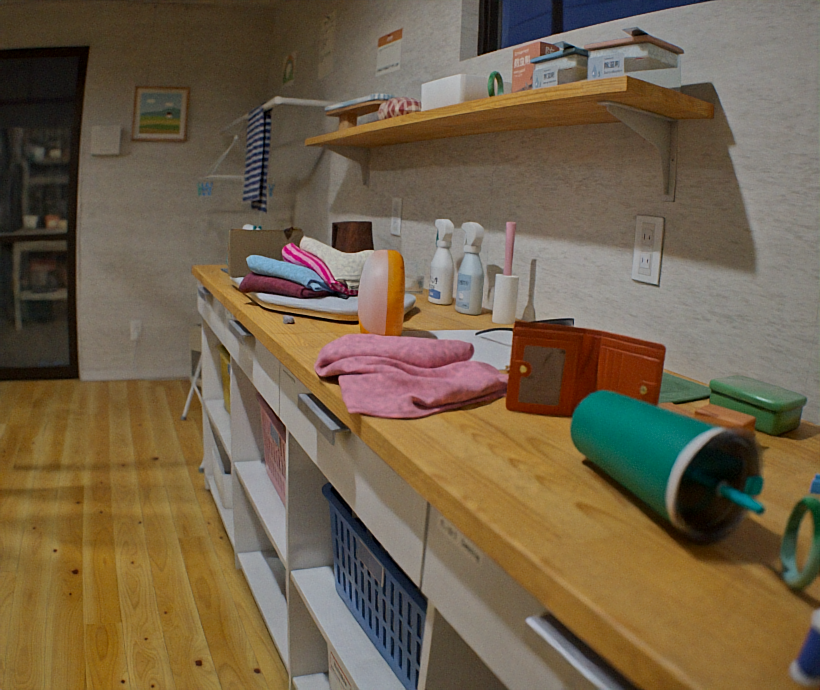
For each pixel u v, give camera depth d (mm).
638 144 1103
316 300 1361
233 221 3836
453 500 559
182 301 3819
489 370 926
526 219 1449
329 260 1432
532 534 488
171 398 3488
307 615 1320
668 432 492
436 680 711
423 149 1902
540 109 1120
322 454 973
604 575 425
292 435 1219
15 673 1235
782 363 841
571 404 784
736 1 834
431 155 1857
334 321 1322
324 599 1187
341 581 1170
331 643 1053
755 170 864
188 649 1475
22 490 2196
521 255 1475
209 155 3688
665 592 399
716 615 365
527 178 1436
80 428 2908
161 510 2211
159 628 1543
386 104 1737
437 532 638
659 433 500
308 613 1320
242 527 1866
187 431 3017
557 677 451
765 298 868
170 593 1714
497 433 718
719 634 343
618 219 1172
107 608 1588
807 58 733
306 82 2996
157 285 3738
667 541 472
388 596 956
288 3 3335
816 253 773
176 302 3805
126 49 3335
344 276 1419
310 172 2942
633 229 1136
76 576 1714
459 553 597
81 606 1573
